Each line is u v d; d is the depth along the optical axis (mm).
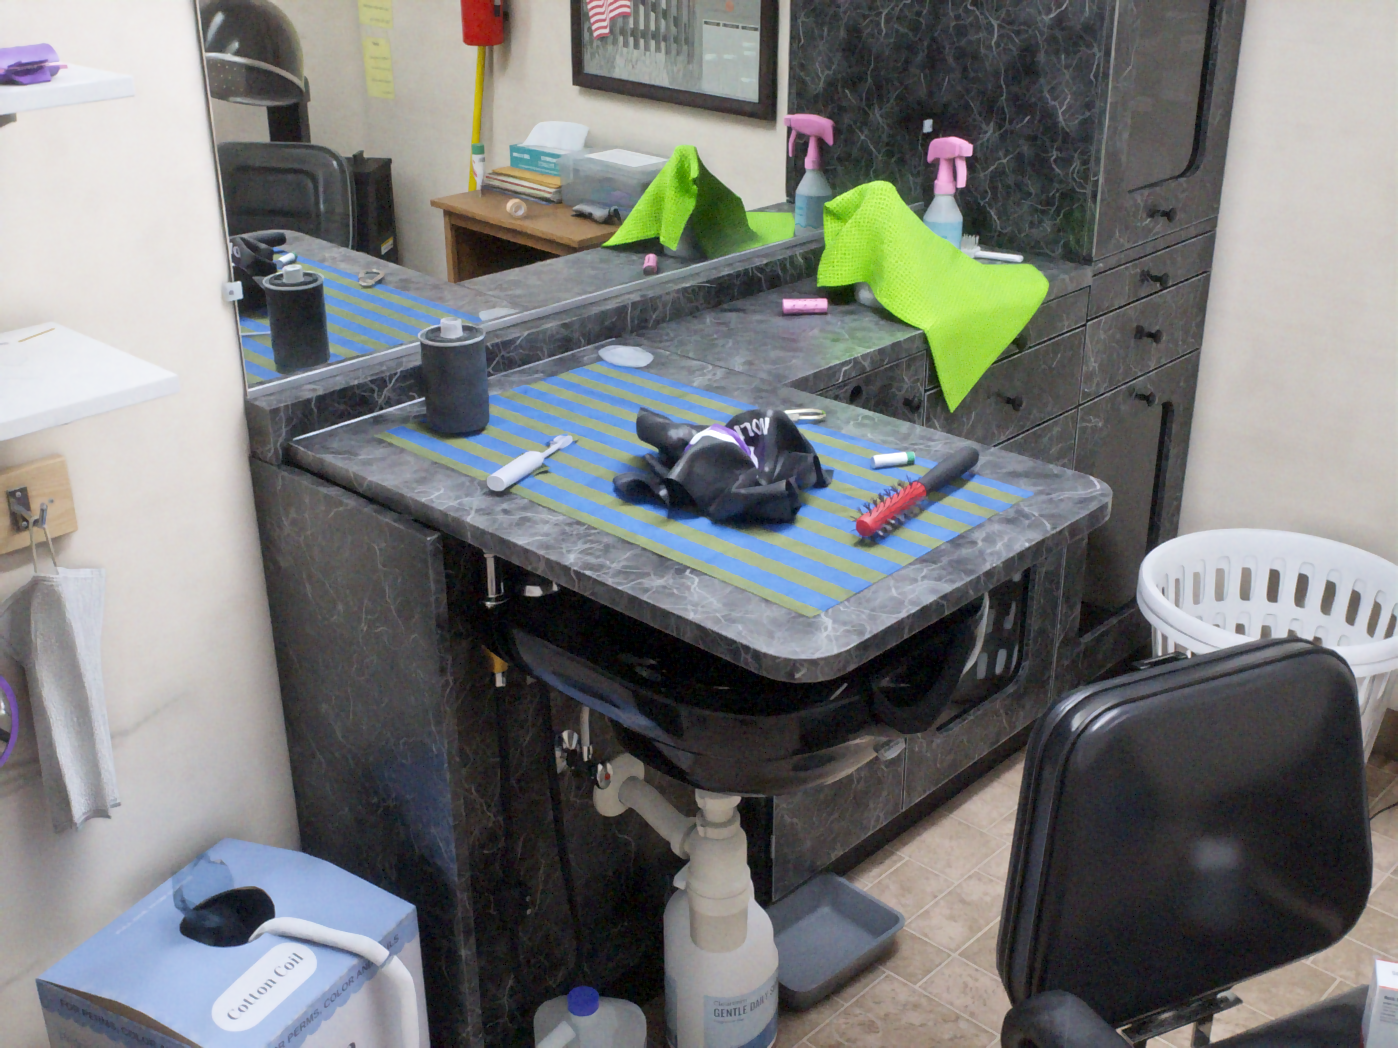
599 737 2089
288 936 1831
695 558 1580
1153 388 2854
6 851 1838
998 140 2620
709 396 2017
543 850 2071
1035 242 2630
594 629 1724
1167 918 1541
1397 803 2808
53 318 1698
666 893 2299
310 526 1868
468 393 1865
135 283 1755
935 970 2423
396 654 1818
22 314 1672
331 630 1910
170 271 1782
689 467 1645
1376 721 2646
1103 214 2548
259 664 2025
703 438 1657
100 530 1809
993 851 2697
